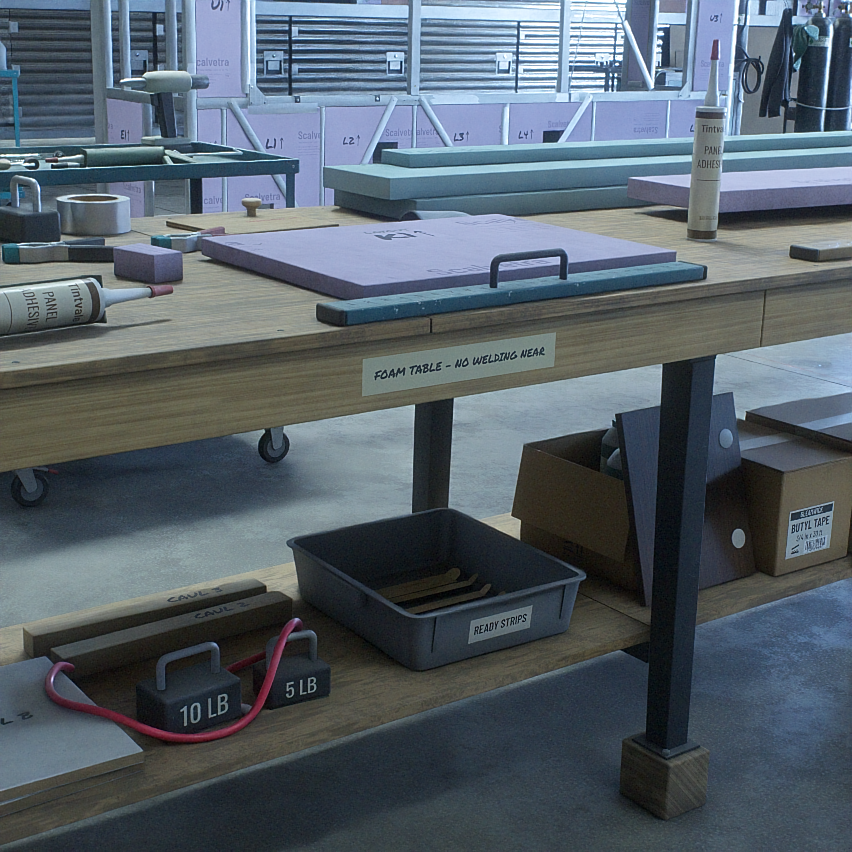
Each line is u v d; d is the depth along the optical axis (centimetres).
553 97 811.3
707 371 225.1
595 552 262.8
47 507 379.3
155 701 199.4
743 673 293.6
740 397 508.2
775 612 324.3
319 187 734.5
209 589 242.6
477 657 228.6
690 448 226.7
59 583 329.9
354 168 266.1
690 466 227.7
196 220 244.0
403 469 418.5
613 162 289.5
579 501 262.2
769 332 215.3
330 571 235.4
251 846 228.6
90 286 163.2
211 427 162.4
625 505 253.5
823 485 266.5
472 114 780.8
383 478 409.9
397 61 1240.1
